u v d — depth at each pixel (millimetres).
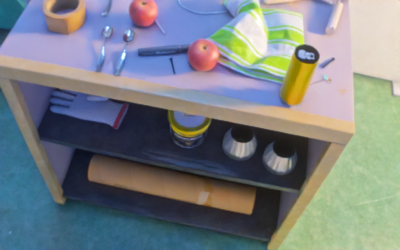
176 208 1502
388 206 1626
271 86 939
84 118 1238
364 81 1979
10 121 1760
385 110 1890
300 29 1026
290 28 1017
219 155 1210
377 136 1809
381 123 1848
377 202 1634
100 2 1064
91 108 1249
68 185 1528
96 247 1489
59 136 1218
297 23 1036
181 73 947
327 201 1630
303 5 1097
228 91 925
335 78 963
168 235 1529
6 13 1944
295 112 903
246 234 1461
